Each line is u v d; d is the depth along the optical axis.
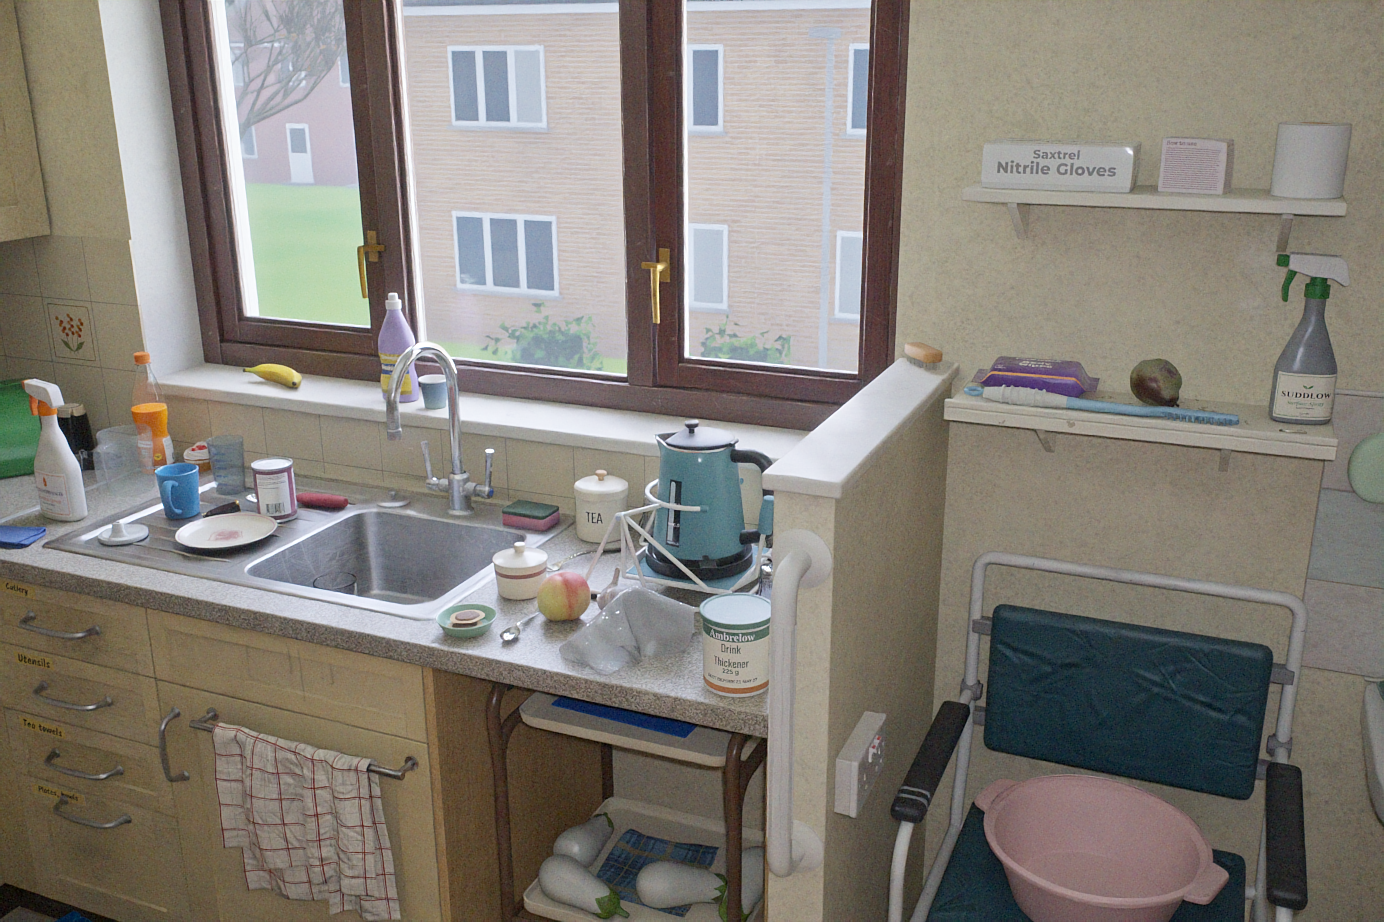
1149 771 2.064
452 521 2.454
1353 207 1.825
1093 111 1.924
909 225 2.083
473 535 2.440
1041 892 1.763
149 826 2.356
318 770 2.057
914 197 2.067
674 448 2.034
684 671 1.858
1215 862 1.961
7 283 2.931
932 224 2.068
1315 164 1.717
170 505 2.430
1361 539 1.942
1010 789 1.958
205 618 2.116
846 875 1.838
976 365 2.106
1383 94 1.771
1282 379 1.834
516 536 2.400
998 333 2.076
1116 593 2.123
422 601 2.512
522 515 2.401
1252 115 1.842
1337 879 2.114
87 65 2.665
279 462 2.472
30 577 2.262
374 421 2.626
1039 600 2.179
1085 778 1.993
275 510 2.449
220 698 2.180
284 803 2.118
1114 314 1.996
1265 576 2.020
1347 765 2.054
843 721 1.716
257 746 2.097
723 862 2.273
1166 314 1.966
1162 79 1.875
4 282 2.934
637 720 2.046
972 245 2.052
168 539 2.380
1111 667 2.039
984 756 2.305
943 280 2.087
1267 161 1.851
